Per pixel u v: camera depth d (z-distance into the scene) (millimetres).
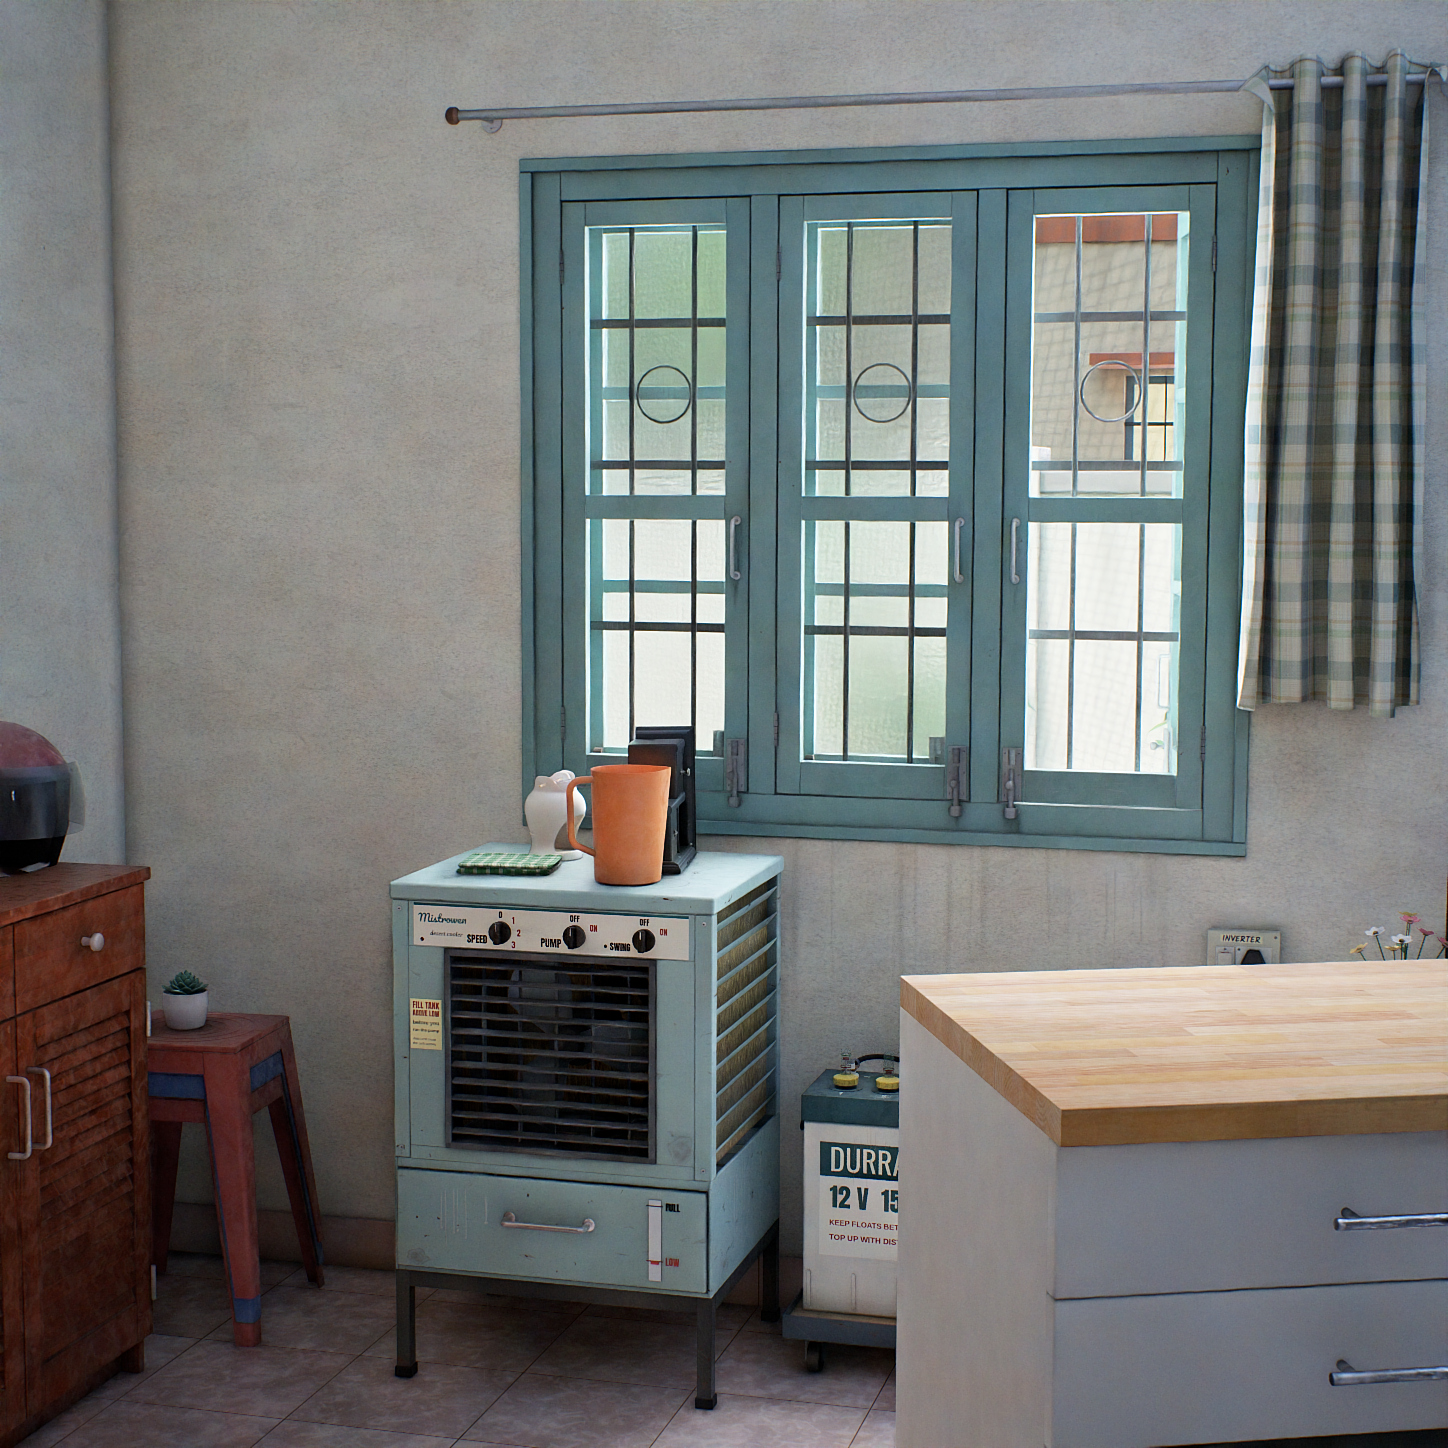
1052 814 4345
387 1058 4730
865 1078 4333
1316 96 3988
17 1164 3774
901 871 4424
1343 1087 2458
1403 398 4080
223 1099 4344
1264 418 4050
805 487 4499
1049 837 4340
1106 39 4187
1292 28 4105
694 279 4473
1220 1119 2398
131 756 4813
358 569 4647
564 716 4570
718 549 4480
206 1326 4447
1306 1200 2436
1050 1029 2713
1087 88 4109
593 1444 3910
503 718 4599
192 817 4791
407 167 4543
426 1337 4394
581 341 4493
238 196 4638
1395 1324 2466
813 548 4506
